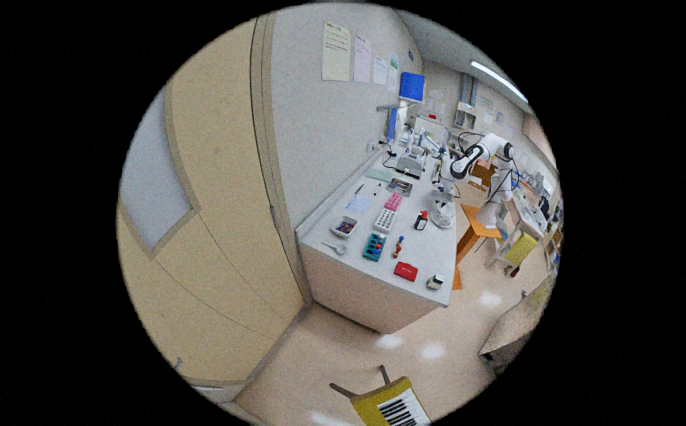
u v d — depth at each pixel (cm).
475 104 212.0
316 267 83.1
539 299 42.9
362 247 73.0
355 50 48.0
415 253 71.1
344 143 80.6
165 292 21.4
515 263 115.1
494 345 67.0
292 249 73.3
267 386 73.9
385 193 101.9
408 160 111.9
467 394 46.0
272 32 17.3
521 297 110.7
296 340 108.9
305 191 68.0
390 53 76.6
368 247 70.2
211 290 37.2
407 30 77.9
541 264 137.2
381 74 81.3
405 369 89.8
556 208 140.7
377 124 112.0
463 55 86.4
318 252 72.1
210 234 33.7
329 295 101.9
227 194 35.1
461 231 199.3
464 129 268.3
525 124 133.4
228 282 43.4
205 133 23.1
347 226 80.1
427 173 127.3
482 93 180.6
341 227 79.5
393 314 78.3
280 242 63.4
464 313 119.4
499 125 202.4
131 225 11.6
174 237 23.8
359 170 109.0
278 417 49.2
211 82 16.9
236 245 43.2
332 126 65.0
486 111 204.6
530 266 142.3
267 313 71.0
